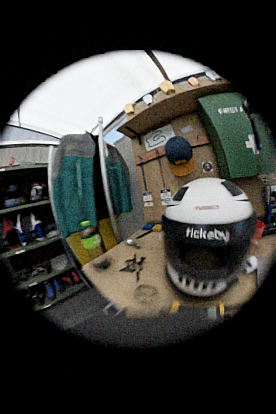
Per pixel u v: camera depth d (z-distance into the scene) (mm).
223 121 177
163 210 610
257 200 211
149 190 651
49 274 438
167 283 174
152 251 348
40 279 329
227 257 122
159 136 516
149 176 630
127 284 193
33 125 471
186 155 360
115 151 677
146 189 600
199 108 250
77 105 543
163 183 521
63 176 343
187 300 104
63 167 342
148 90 480
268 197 142
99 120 444
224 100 119
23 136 406
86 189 475
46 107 355
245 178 252
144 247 392
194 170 439
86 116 754
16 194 421
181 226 134
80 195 433
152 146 565
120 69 239
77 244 530
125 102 660
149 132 551
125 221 1042
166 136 488
